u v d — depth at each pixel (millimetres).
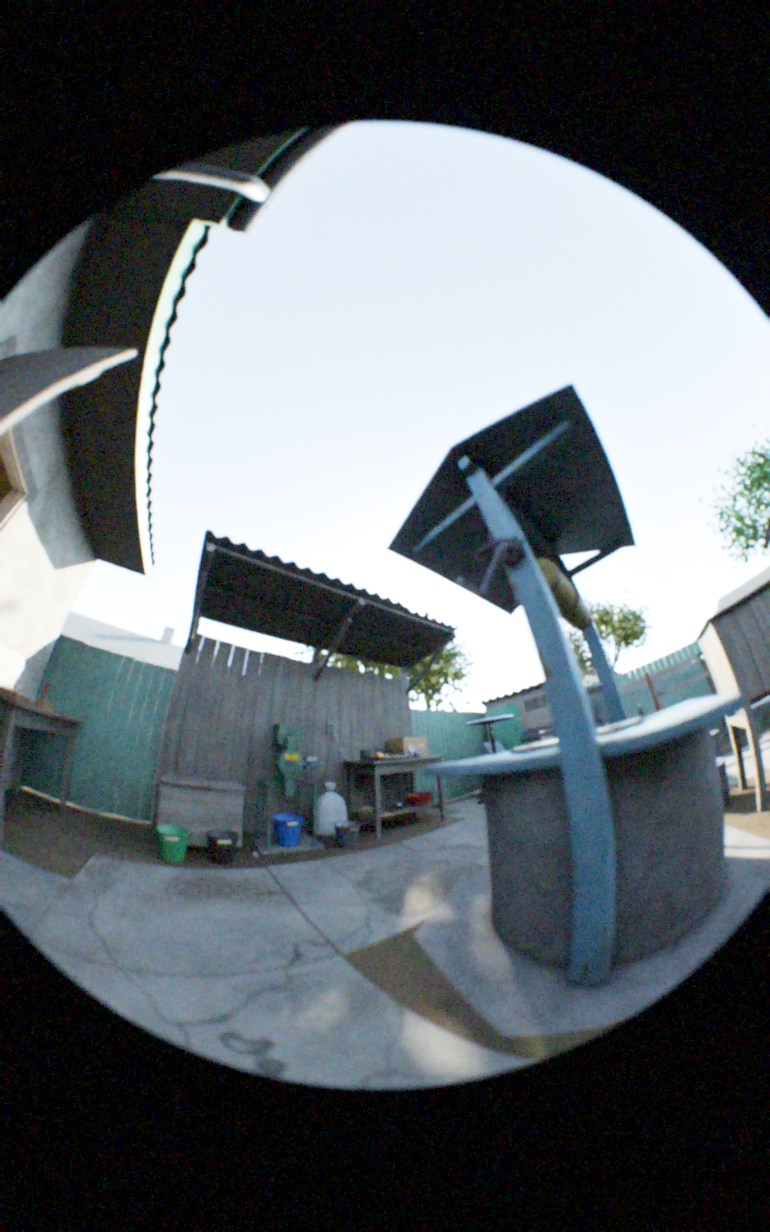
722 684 813
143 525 1787
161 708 1922
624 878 316
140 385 868
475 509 1195
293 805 2110
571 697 592
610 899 273
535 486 1290
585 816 436
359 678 3315
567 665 629
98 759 1348
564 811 532
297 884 1011
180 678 2048
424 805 2449
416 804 2460
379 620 3053
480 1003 202
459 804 3024
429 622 3125
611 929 225
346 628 2679
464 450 1211
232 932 498
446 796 3357
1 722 656
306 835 1895
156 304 543
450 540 1549
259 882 965
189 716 1953
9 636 802
